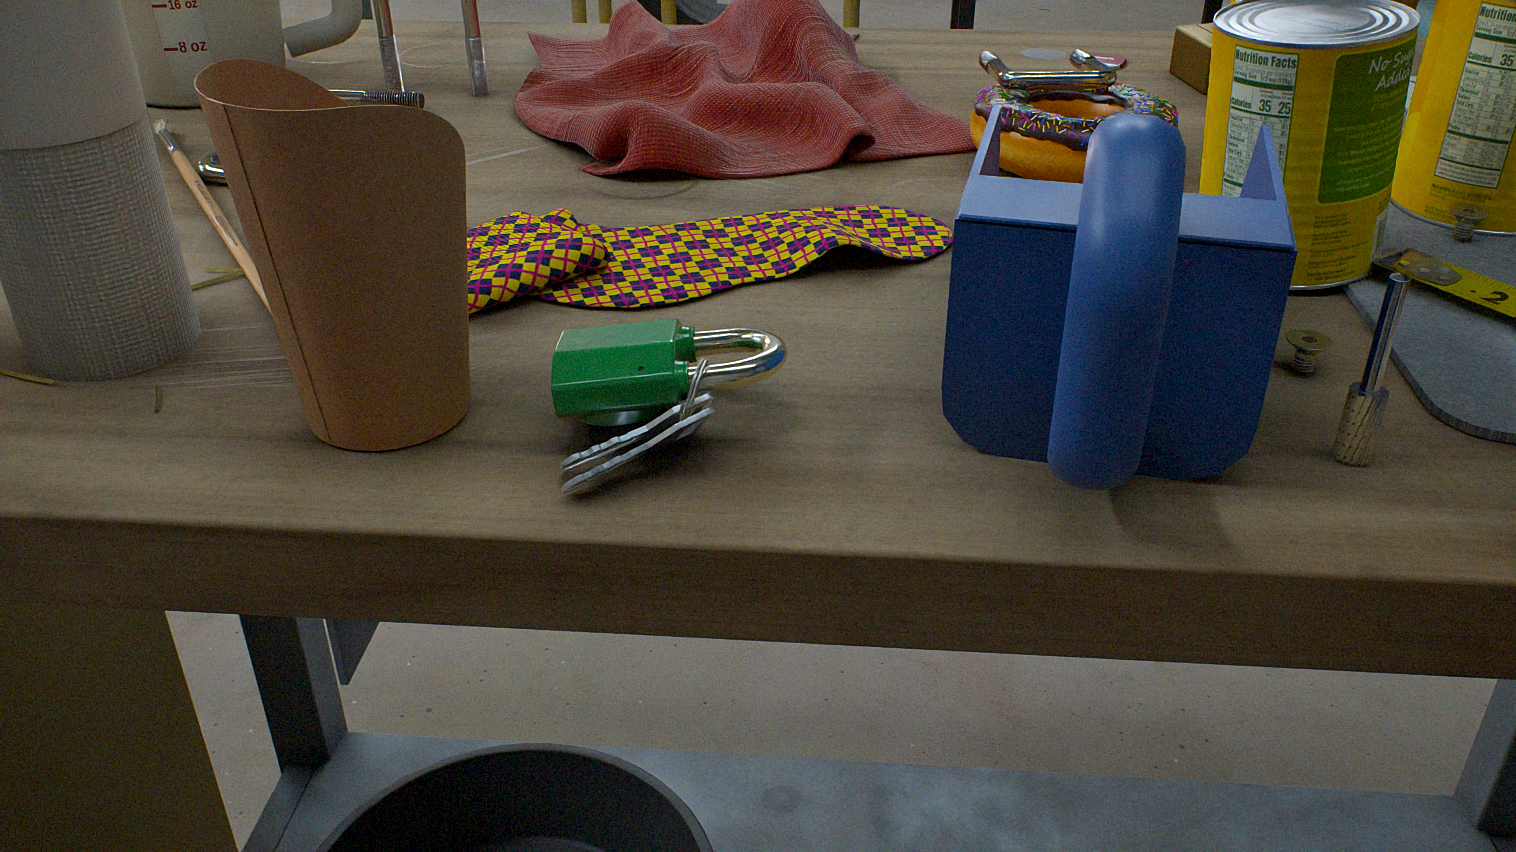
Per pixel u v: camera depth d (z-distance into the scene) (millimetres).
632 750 1199
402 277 411
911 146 695
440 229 415
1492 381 473
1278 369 491
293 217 392
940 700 1565
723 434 454
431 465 439
